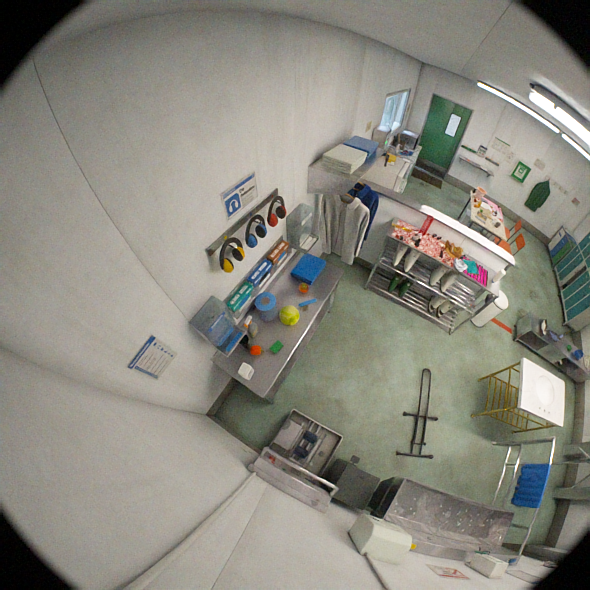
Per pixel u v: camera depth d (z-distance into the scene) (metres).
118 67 0.305
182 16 0.315
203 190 0.894
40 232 0.365
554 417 1.353
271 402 2.216
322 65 1.009
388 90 2.227
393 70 1.993
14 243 0.297
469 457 1.952
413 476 1.912
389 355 2.659
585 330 2.395
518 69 0.373
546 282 3.441
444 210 4.300
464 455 1.974
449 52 0.757
